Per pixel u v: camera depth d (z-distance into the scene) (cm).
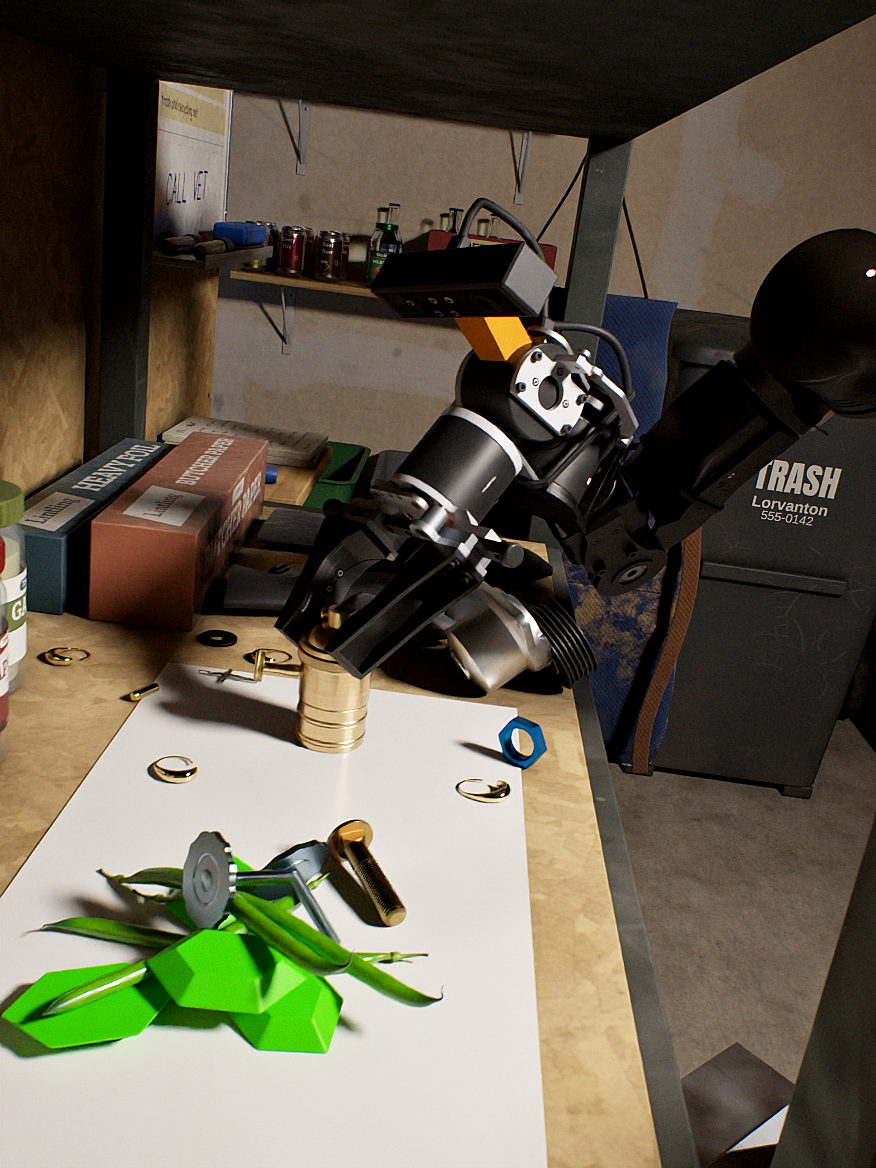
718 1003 186.7
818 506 233.8
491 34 48.5
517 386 60.7
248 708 64.2
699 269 292.9
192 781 55.6
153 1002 39.3
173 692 64.9
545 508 71.8
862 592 240.4
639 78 55.8
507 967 45.0
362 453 306.1
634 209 288.7
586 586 113.5
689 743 257.4
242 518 90.6
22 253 85.5
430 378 305.2
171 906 45.6
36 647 68.6
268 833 52.0
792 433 77.7
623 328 104.8
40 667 66.0
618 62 51.5
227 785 55.7
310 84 81.9
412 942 45.7
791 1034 181.6
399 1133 36.2
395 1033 40.6
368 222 292.4
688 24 40.4
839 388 69.6
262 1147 35.0
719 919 210.1
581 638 69.7
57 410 97.5
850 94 277.7
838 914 216.9
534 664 68.7
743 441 74.1
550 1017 42.6
